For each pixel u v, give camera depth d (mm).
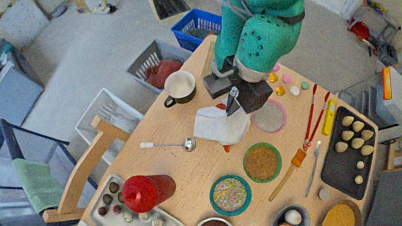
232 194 411
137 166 483
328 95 508
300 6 204
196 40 1330
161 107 550
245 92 312
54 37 1994
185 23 1468
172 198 444
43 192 516
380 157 1065
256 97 287
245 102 323
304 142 470
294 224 352
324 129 472
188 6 1718
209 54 599
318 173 439
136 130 525
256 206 423
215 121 492
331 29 1676
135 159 491
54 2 2192
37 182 533
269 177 415
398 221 525
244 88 310
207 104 545
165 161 485
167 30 1720
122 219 420
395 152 952
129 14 1924
